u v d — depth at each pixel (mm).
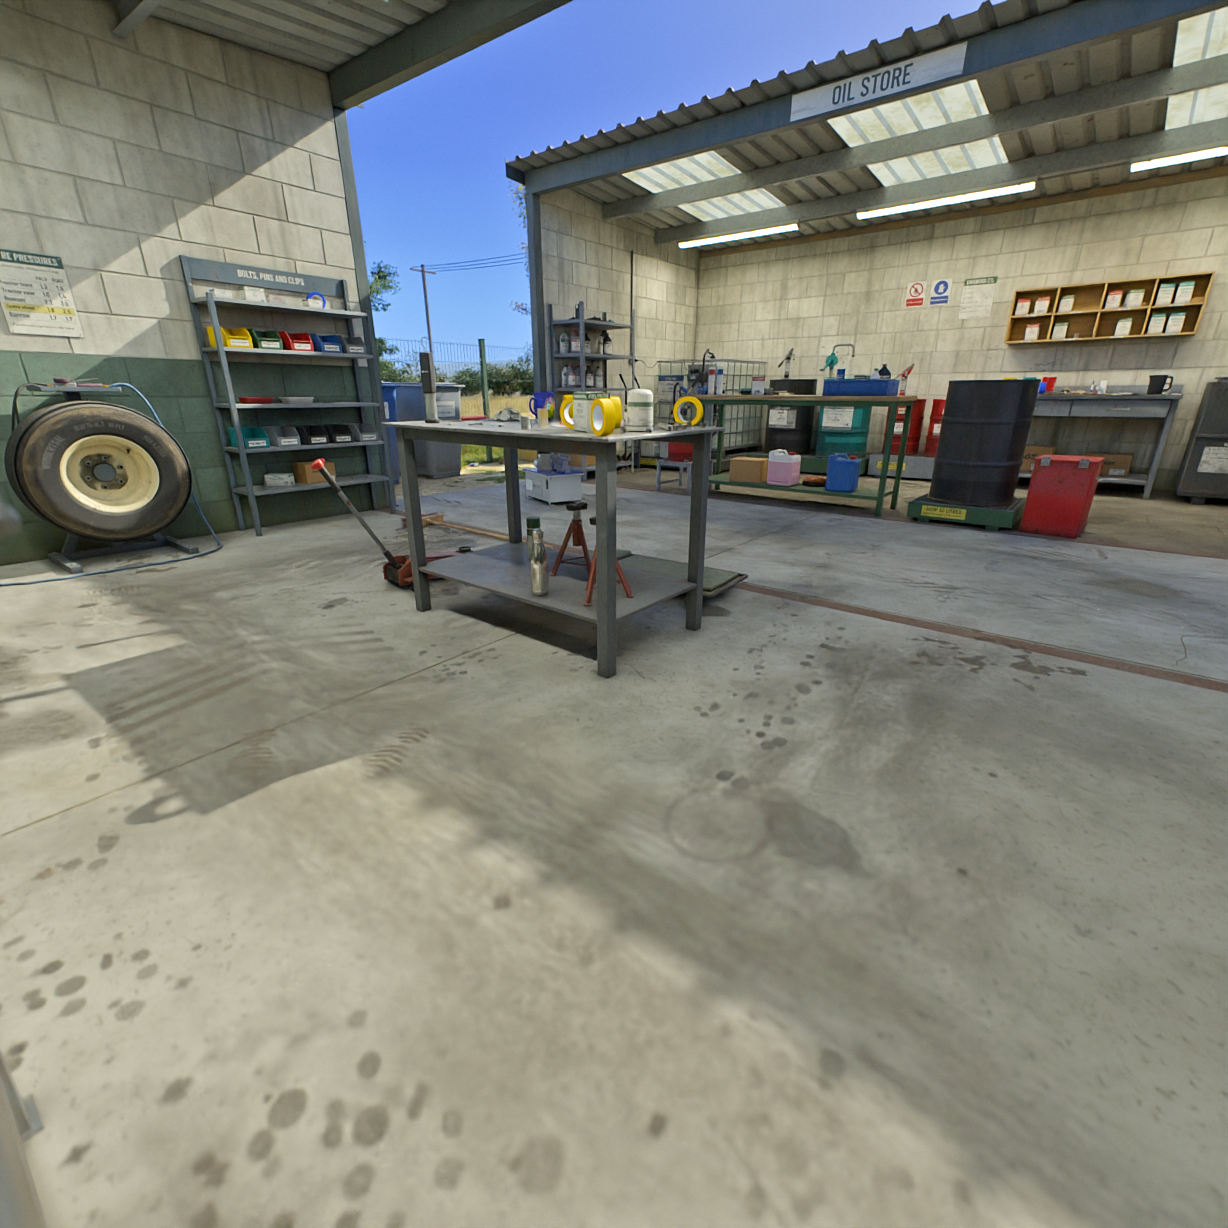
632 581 2596
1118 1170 845
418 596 2839
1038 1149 864
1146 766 1717
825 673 2253
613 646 2188
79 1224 792
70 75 3388
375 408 5044
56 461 3293
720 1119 889
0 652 2414
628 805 1538
